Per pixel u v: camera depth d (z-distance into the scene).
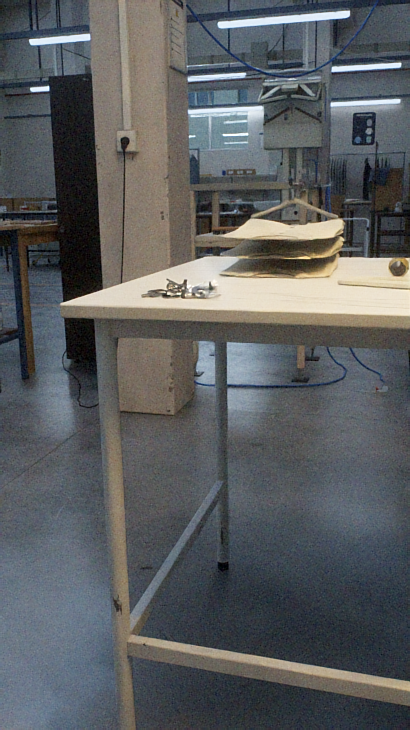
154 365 3.169
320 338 0.937
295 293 1.051
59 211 4.034
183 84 3.078
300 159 8.312
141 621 1.230
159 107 2.875
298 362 3.745
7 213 9.649
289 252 1.293
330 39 8.650
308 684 1.075
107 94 2.924
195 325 0.984
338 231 1.375
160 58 2.825
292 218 8.484
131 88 2.889
